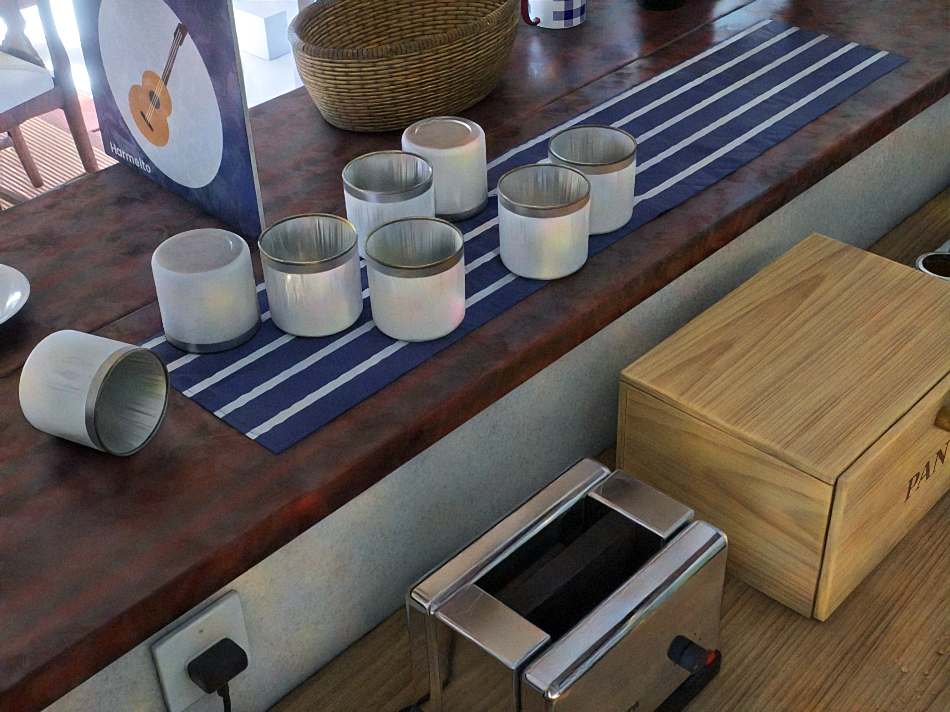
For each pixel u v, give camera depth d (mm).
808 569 1204
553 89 1657
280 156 1524
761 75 1672
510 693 987
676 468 1271
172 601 968
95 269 1327
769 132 1537
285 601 1128
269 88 3904
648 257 1315
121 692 1017
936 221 1839
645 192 1426
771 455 1173
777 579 1241
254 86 3919
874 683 1171
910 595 1257
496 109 1613
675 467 1271
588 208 1263
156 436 1101
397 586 1250
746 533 1242
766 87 1641
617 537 1081
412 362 1176
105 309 1265
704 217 1379
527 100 1632
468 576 1047
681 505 1107
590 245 1336
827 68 1684
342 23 1647
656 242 1339
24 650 909
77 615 935
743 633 1223
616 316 1288
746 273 1545
